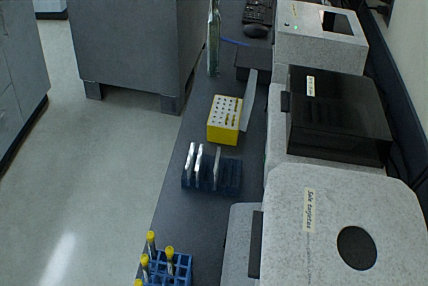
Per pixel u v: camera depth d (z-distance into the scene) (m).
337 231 0.482
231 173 0.839
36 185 1.994
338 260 0.449
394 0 1.053
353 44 0.900
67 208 1.891
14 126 2.088
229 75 1.128
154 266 0.657
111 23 2.170
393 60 1.041
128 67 2.327
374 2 1.270
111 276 1.626
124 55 2.282
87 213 1.876
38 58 2.288
